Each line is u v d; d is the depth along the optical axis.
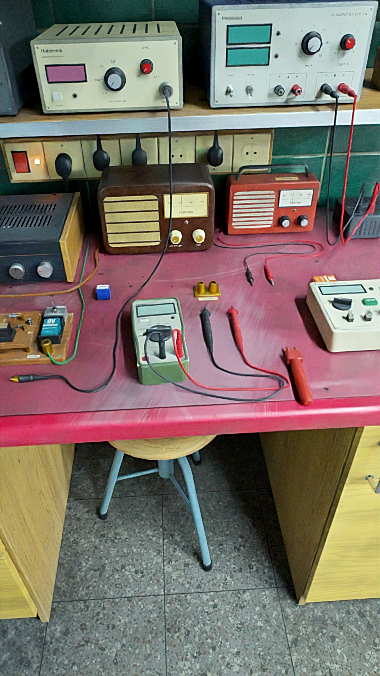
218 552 1.333
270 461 1.481
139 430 0.676
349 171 1.169
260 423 0.682
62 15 0.937
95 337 0.820
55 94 0.736
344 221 1.076
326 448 0.929
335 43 0.718
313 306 0.836
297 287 0.929
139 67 0.724
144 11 0.941
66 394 0.714
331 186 1.190
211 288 0.909
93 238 1.111
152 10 0.942
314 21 0.699
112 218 0.980
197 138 1.063
